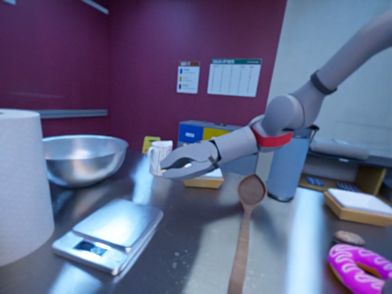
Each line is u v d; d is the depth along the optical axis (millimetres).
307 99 307
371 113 1814
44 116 2213
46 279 257
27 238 287
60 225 360
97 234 318
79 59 2489
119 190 509
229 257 320
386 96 1745
